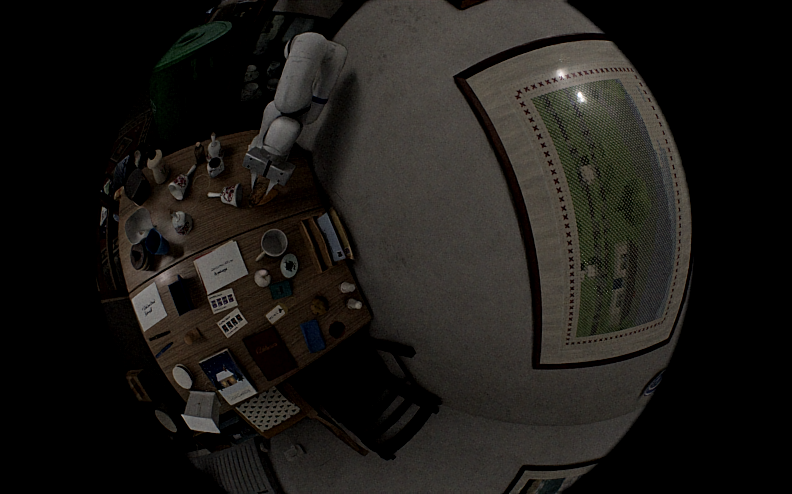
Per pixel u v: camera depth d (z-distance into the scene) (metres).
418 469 0.391
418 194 0.443
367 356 0.944
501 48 0.170
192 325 0.301
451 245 0.433
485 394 0.521
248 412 0.454
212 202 0.410
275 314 0.512
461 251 0.421
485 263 0.388
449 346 0.560
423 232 0.475
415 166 0.419
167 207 0.276
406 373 0.729
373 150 0.482
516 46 0.141
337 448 0.579
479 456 0.365
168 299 0.252
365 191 0.562
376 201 0.546
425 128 0.362
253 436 0.547
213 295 0.380
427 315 0.577
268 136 0.318
